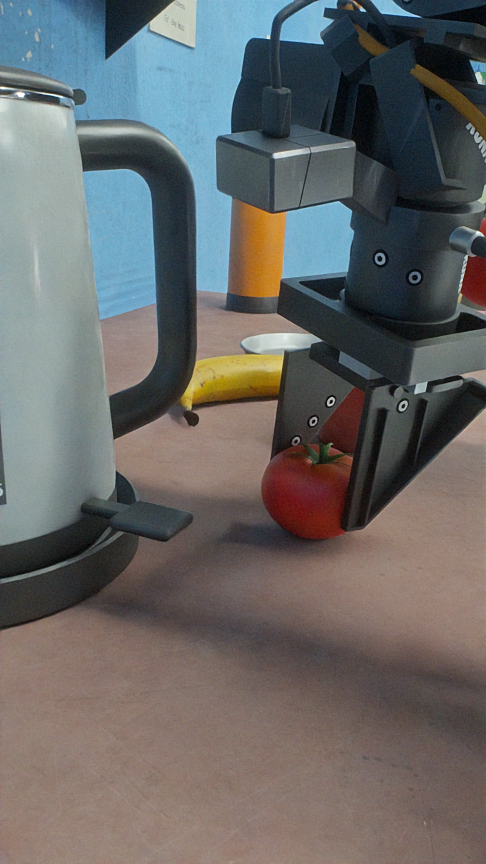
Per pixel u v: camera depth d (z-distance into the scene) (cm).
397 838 24.0
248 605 36.4
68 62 86.0
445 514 47.6
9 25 75.8
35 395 33.3
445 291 37.8
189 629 34.2
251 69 39.2
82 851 22.9
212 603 36.4
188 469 52.4
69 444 35.1
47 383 33.7
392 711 29.7
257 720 28.8
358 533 44.4
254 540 42.8
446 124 33.9
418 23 33.1
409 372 35.5
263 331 99.1
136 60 100.1
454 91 32.2
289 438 44.9
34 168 31.8
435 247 36.1
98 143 38.0
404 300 37.5
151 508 36.0
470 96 33.1
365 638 34.3
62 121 33.4
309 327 40.4
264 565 40.2
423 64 37.1
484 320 39.3
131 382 72.5
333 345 39.1
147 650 32.6
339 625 35.2
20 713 28.5
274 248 108.8
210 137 126.4
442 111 33.6
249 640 33.7
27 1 77.8
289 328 102.0
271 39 30.8
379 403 38.0
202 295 124.6
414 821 24.6
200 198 126.3
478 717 29.6
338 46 35.1
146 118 105.0
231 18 127.4
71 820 24.0
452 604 37.5
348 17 34.8
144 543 41.8
